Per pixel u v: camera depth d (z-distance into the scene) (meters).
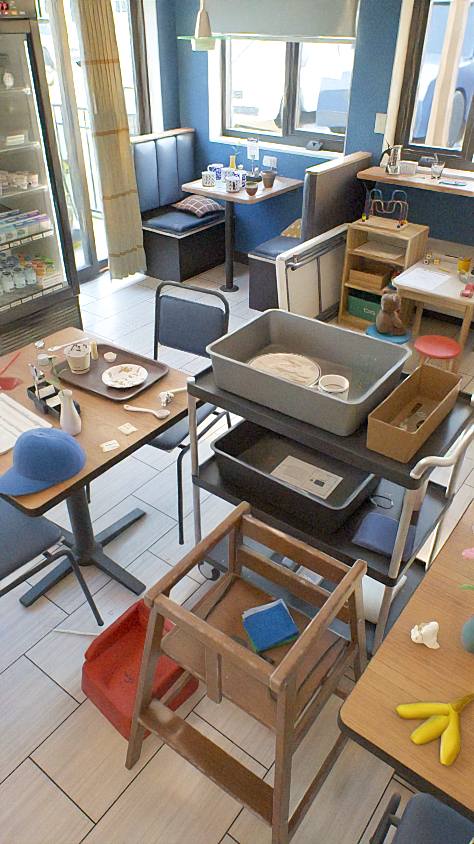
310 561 1.436
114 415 1.850
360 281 3.868
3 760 1.722
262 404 1.695
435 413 1.520
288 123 4.385
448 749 1.012
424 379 1.715
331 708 1.853
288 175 4.406
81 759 1.725
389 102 3.740
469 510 1.507
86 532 2.241
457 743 1.020
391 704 1.087
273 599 1.583
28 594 2.168
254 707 1.339
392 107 3.794
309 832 1.575
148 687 1.517
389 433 1.464
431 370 1.691
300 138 4.376
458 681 1.125
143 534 2.459
